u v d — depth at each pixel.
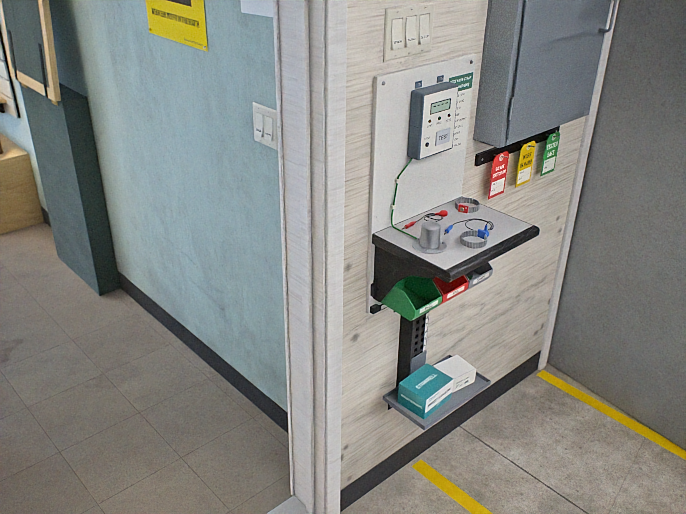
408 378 1.980
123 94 2.610
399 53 1.584
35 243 3.728
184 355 2.891
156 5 2.202
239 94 2.016
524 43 1.738
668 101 2.126
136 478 2.306
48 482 2.286
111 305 3.212
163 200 2.652
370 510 2.205
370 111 1.600
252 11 1.837
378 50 1.544
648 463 2.398
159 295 3.004
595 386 2.695
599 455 2.428
